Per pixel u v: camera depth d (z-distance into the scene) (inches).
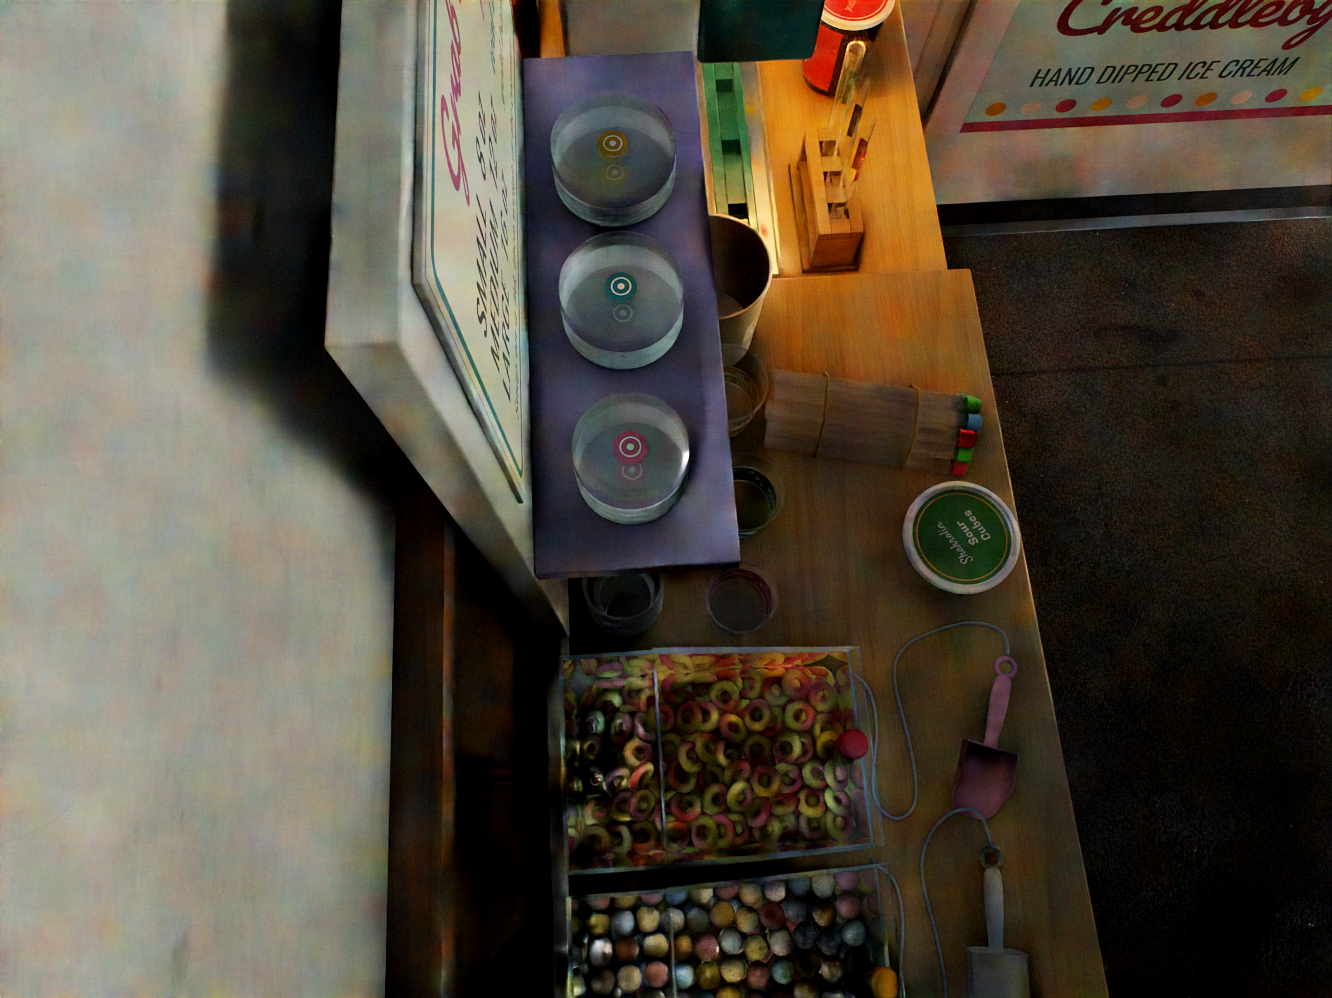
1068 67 67.84
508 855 30.73
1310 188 85.44
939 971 37.42
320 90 18.66
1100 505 79.15
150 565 11.14
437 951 19.61
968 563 38.63
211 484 12.86
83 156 10.24
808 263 49.55
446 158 15.64
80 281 10.05
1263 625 76.13
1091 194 83.42
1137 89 70.58
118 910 10.06
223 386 13.42
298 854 15.17
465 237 17.06
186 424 12.24
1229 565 77.65
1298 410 82.00
